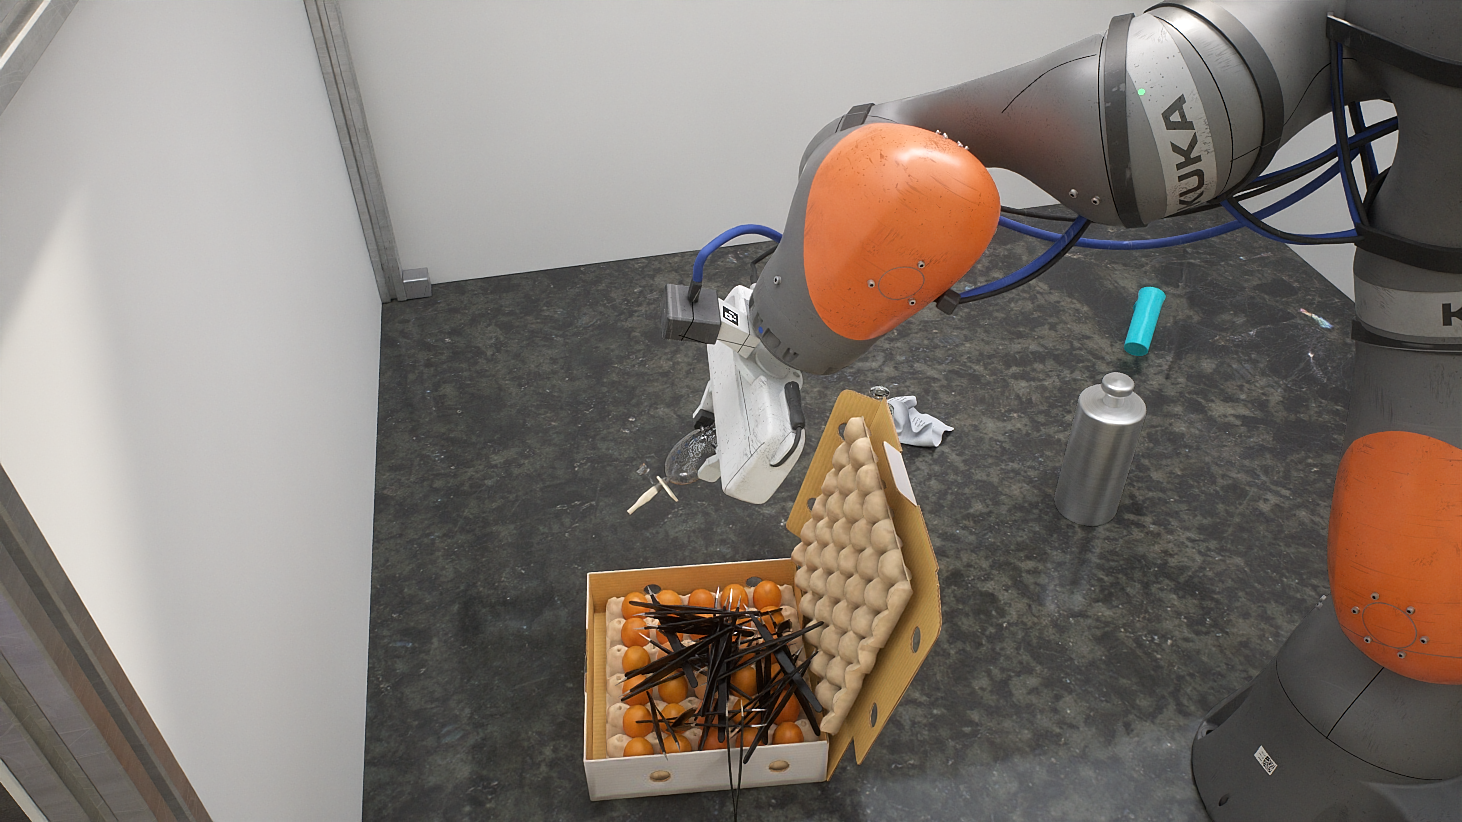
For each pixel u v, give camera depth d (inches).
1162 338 66.39
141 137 29.14
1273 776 39.69
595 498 56.32
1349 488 32.31
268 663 33.42
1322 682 37.68
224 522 31.22
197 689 27.08
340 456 49.38
